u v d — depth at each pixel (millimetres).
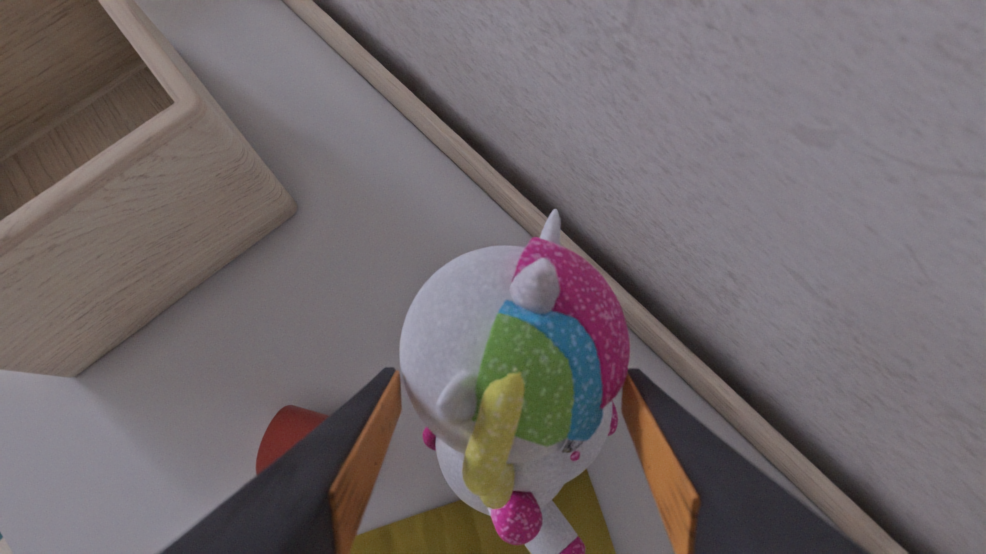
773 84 137
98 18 310
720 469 98
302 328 304
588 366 131
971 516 208
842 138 133
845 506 246
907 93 113
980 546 219
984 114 104
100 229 230
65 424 294
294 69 354
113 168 211
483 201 323
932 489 216
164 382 298
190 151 231
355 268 313
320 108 345
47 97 325
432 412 142
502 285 136
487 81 265
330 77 352
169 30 367
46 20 293
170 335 306
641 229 252
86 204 215
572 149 248
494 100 275
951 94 106
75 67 323
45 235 213
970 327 144
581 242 324
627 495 274
